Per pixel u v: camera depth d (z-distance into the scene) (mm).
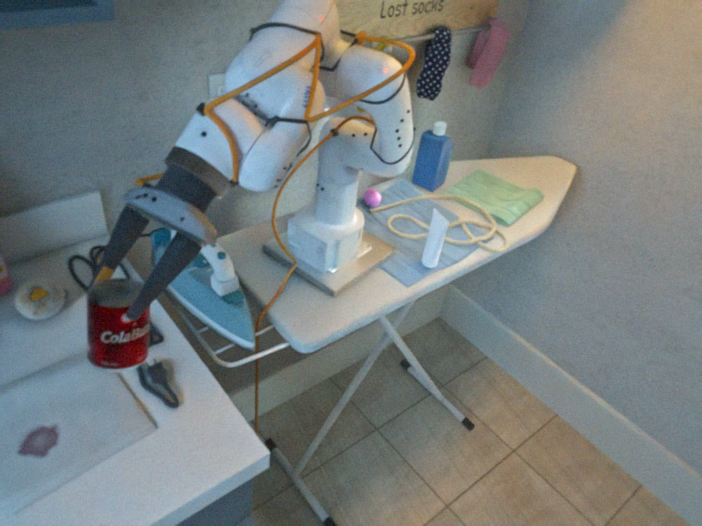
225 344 1583
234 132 624
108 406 805
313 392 1989
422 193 1395
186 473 742
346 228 1081
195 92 1091
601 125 1556
